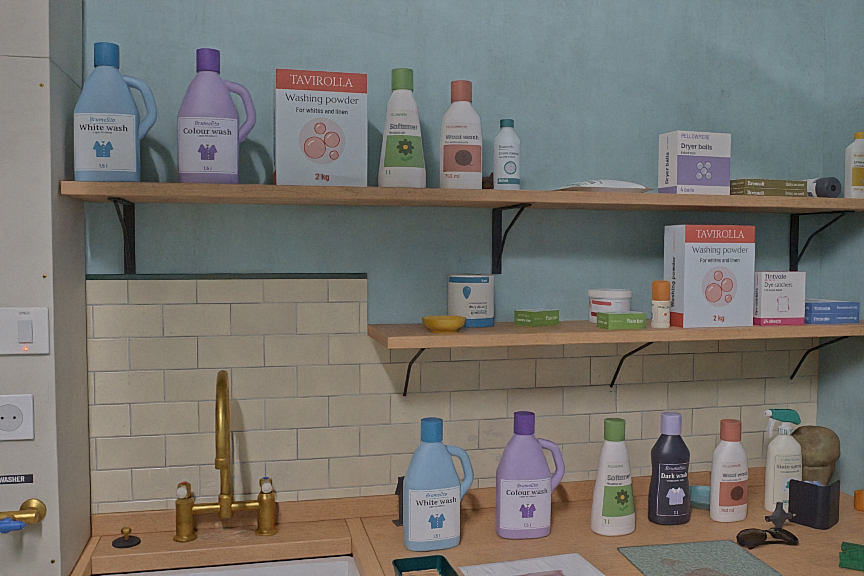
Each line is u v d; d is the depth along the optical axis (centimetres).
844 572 154.3
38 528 143.3
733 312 182.5
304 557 171.8
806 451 193.0
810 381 215.0
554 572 155.2
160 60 172.5
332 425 184.8
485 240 192.0
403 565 153.3
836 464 208.9
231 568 166.3
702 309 180.4
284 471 182.7
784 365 212.7
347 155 162.0
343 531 177.7
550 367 196.8
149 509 176.1
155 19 171.8
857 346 201.4
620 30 197.4
